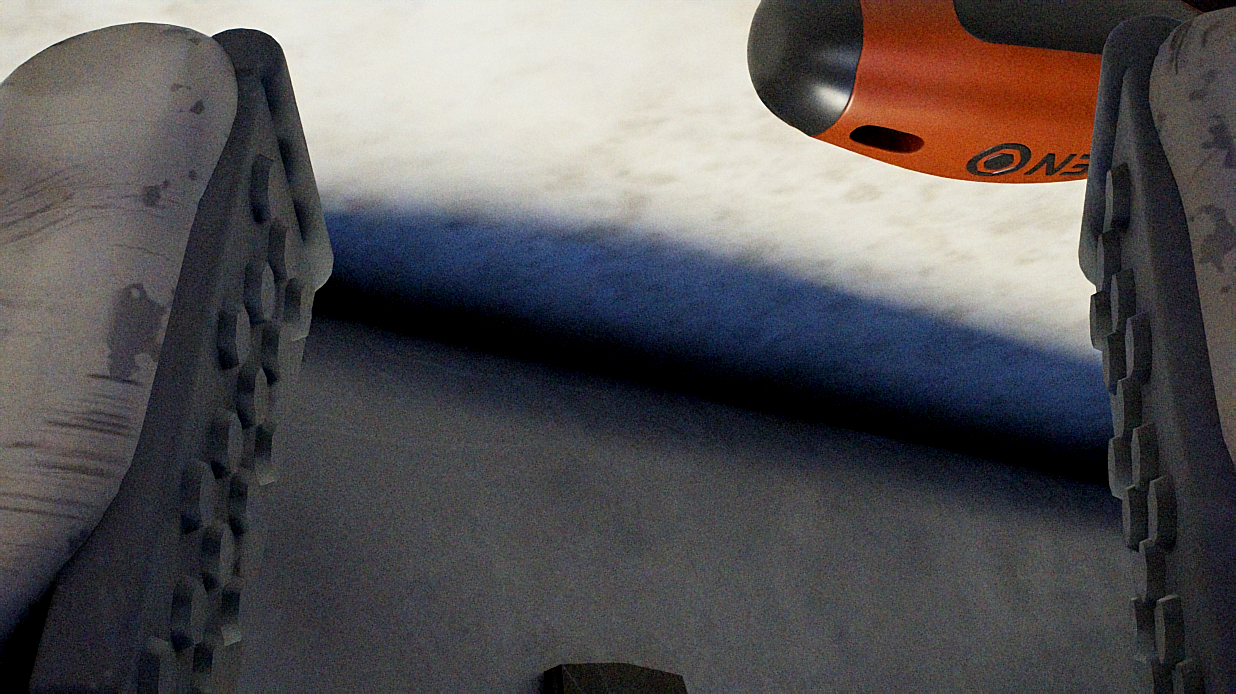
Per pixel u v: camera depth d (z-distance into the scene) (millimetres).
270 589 290
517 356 354
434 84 290
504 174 315
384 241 327
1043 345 408
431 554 309
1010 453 458
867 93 265
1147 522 104
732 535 355
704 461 357
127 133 107
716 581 348
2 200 107
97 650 92
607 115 305
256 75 111
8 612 93
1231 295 98
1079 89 273
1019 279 379
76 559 95
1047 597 410
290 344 117
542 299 354
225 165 107
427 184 314
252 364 108
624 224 335
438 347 334
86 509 95
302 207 117
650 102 304
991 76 268
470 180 315
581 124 306
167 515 96
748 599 352
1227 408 95
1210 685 90
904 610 379
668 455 352
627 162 318
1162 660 96
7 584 93
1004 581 402
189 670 100
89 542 95
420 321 353
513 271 343
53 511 95
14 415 98
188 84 109
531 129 305
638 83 299
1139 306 105
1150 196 103
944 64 266
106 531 95
